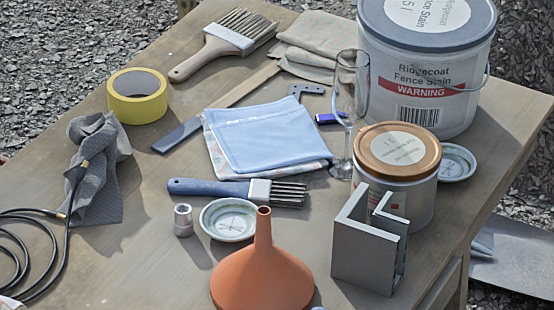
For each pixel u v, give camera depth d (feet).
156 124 6.734
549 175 10.468
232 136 6.596
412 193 5.913
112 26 12.302
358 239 5.606
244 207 6.127
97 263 5.865
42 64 11.760
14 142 10.769
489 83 7.118
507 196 10.380
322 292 5.746
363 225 5.586
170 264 5.870
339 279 5.814
